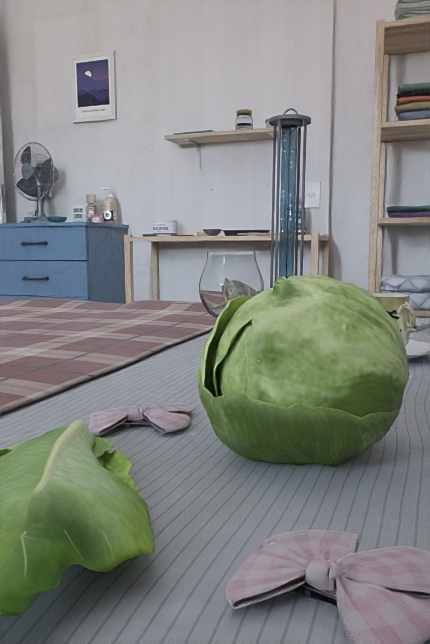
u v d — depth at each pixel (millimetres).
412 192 2518
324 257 2594
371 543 321
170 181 2841
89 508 278
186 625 252
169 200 2856
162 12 2744
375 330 401
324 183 2585
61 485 283
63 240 2684
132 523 287
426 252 2529
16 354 828
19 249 2777
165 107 2800
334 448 402
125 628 250
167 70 2773
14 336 995
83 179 3077
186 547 317
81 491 286
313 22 2513
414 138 2431
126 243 2621
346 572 267
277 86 2602
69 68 3021
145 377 727
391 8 2453
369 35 2496
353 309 406
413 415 562
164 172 2846
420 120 2153
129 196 2995
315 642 240
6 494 269
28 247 2757
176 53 2746
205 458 450
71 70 2995
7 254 2805
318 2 2495
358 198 2600
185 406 566
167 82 2780
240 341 423
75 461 322
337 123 2589
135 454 459
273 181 1185
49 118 3101
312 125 2570
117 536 272
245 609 263
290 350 381
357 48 2520
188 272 2870
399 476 414
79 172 3080
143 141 2928
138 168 2957
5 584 221
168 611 262
